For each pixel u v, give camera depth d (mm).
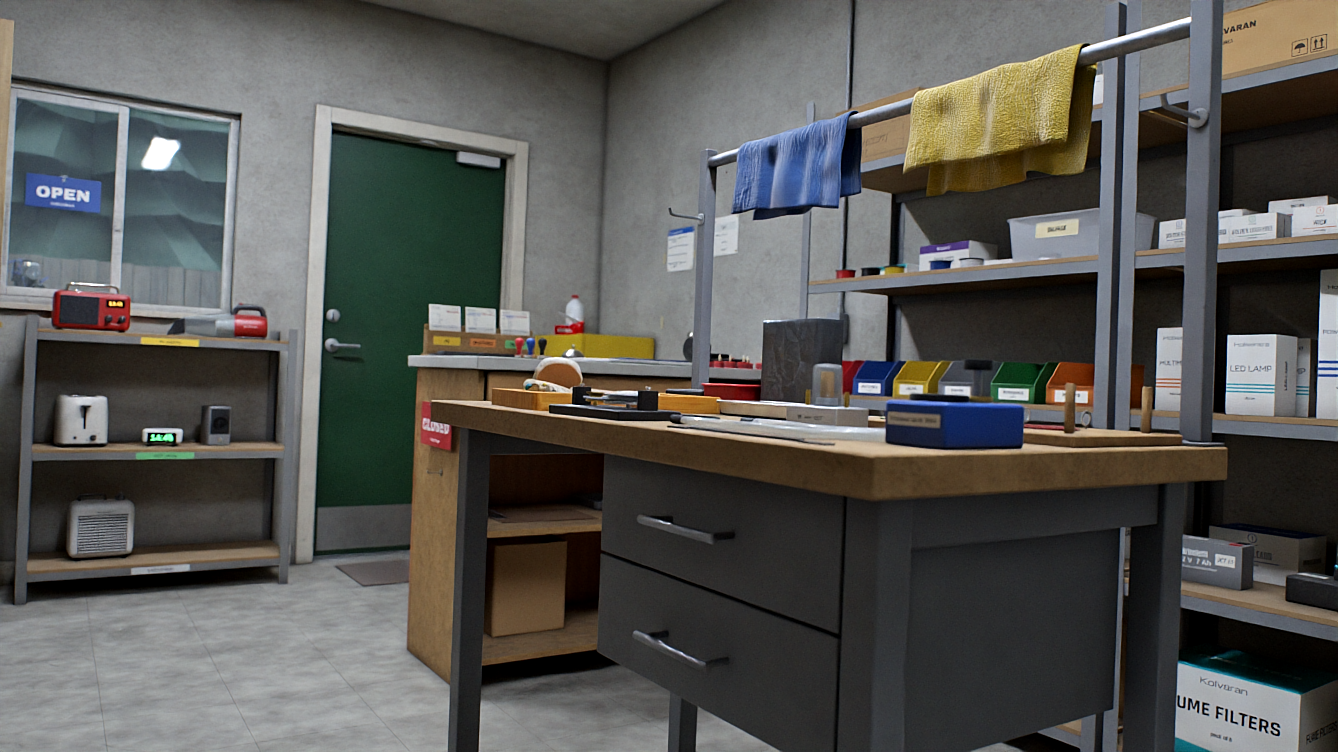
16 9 3643
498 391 1412
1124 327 2140
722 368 3031
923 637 862
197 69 4006
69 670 2680
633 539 1088
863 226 3463
